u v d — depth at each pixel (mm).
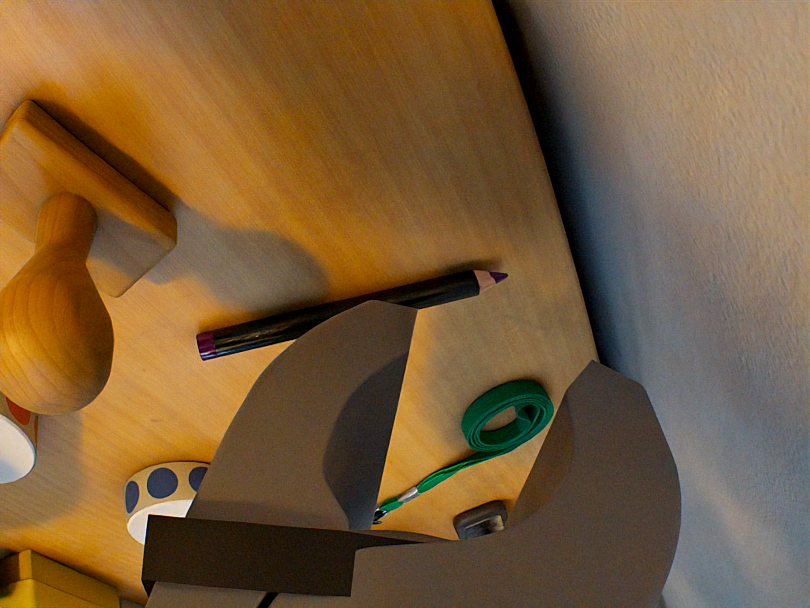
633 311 248
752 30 77
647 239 185
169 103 150
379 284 224
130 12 128
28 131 123
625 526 95
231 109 158
